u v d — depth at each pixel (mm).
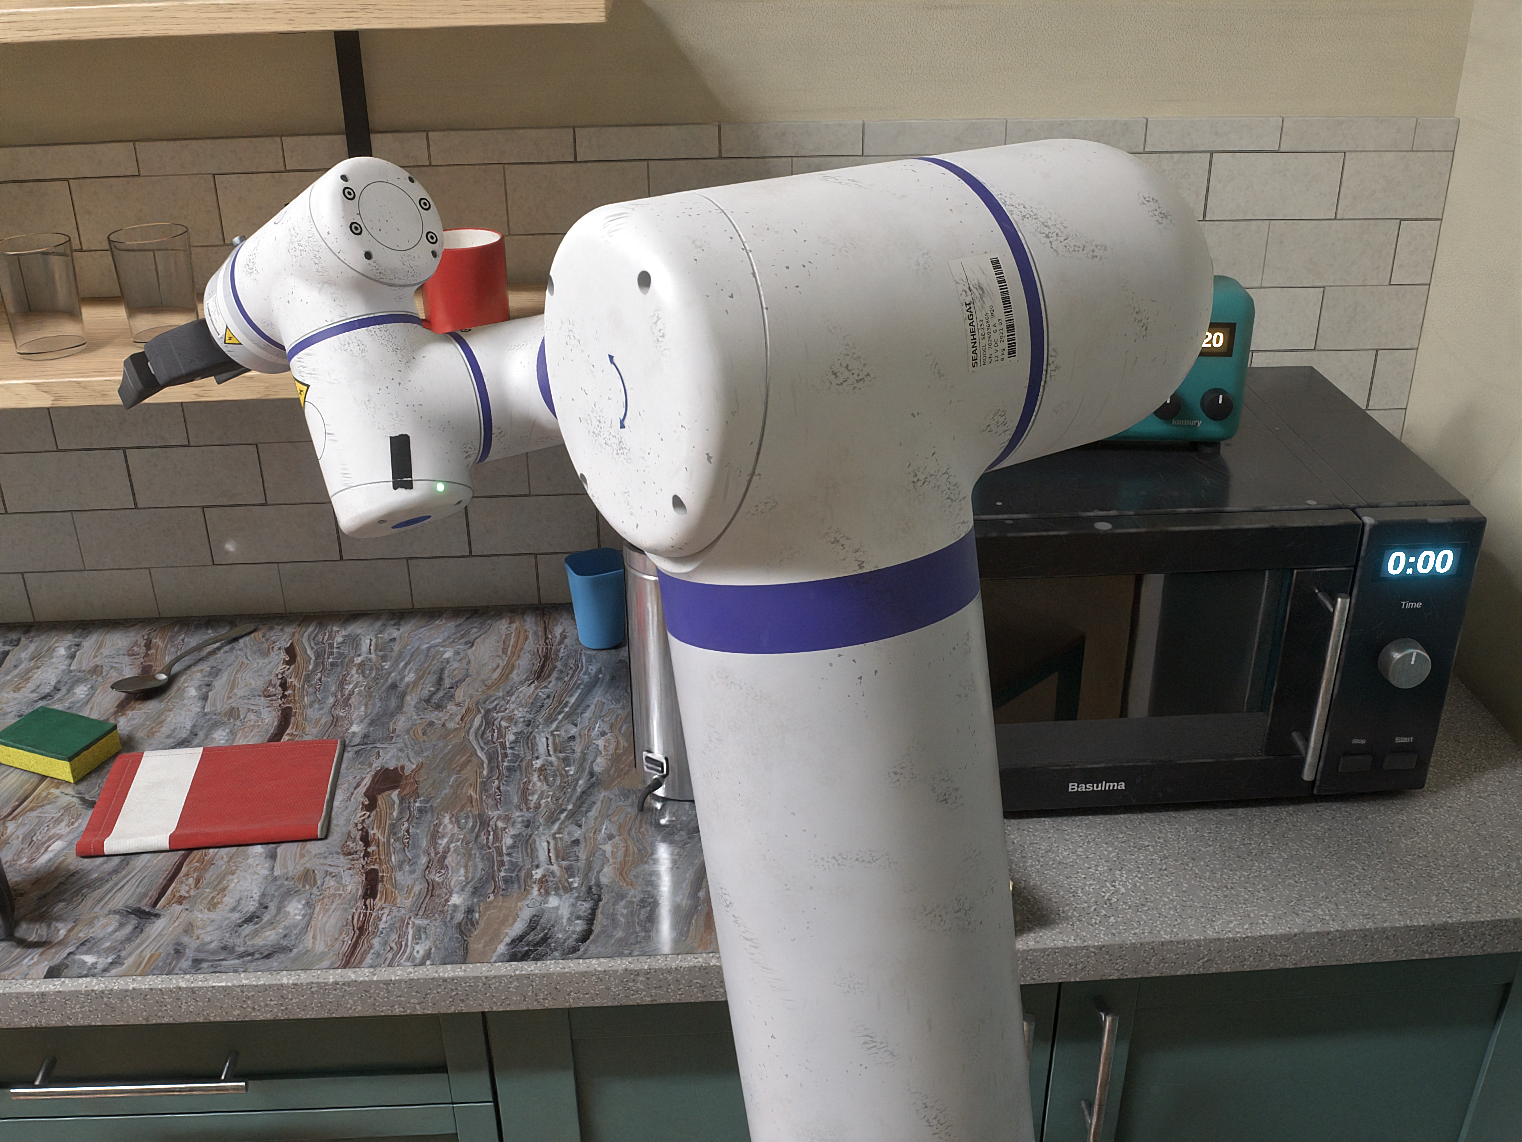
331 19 1203
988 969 612
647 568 1298
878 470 539
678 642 589
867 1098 604
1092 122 1548
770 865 586
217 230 1541
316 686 1596
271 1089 1294
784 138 1536
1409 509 1272
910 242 542
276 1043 1280
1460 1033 1369
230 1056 1262
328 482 1052
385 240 1021
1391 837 1345
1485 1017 1362
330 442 1038
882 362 530
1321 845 1337
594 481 583
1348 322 1668
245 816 1377
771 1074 624
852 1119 608
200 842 1337
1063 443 623
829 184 555
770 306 507
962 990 602
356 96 1484
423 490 1033
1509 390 1501
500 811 1393
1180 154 1569
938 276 542
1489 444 1544
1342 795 1405
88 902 1274
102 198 1517
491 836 1359
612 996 1215
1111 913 1258
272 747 1479
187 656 1655
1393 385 1707
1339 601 1235
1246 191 1592
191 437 1643
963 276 547
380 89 1502
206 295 1120
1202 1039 1348
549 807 1399
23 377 1332
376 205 1023
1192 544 1249
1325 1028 1353
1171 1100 1382
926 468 552
